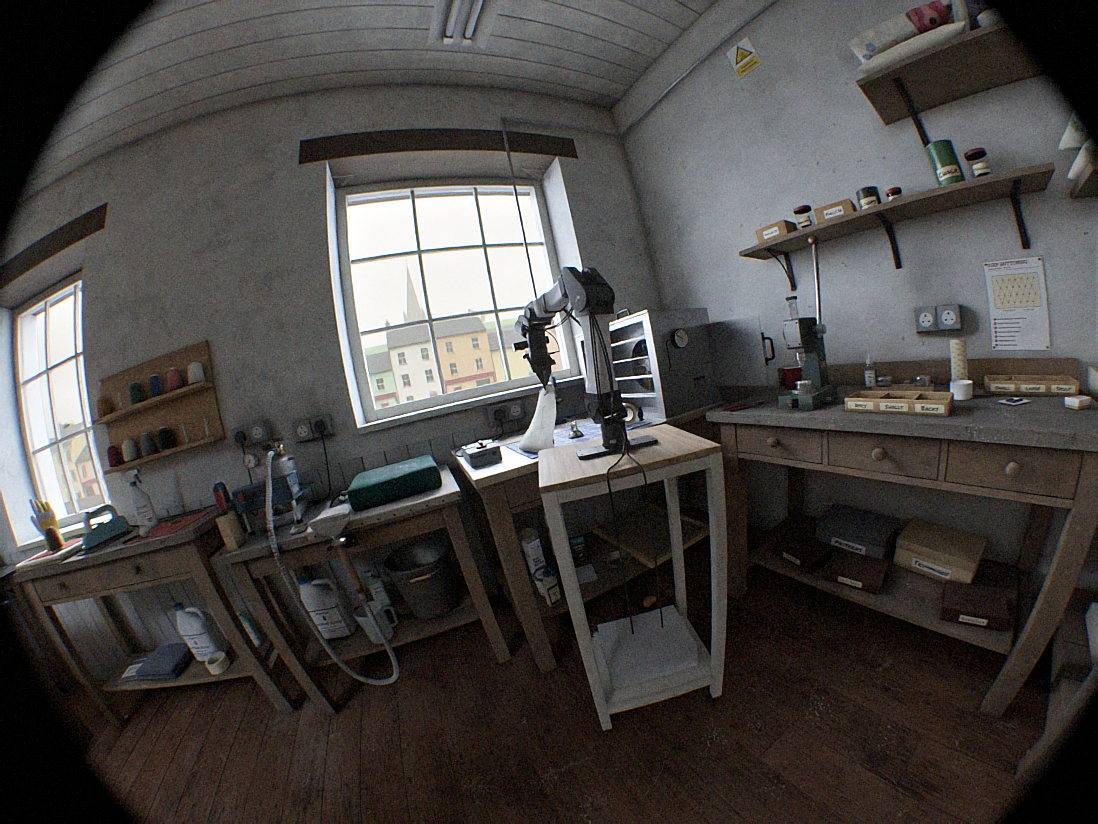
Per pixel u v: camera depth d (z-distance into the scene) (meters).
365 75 1.051
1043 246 0.335
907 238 0.754
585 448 0.849
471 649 1.251
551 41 1.142
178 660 0.683
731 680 0.864
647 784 0.583
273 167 1.007
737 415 1.062
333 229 1.325
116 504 0.737
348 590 1.320
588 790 0.594
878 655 0.705
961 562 0.595
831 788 0.393
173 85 0.453
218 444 1.033
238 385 1.070
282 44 0.636
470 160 1.535
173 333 0.887
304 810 0.430
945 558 0.651
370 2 0.637
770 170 1.129
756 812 0.417
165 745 0.408
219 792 0.358
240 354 1.065
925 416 0.562
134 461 0.750
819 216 0.928
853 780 0.383
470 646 1.271
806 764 0.489
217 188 0.885
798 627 0.982
